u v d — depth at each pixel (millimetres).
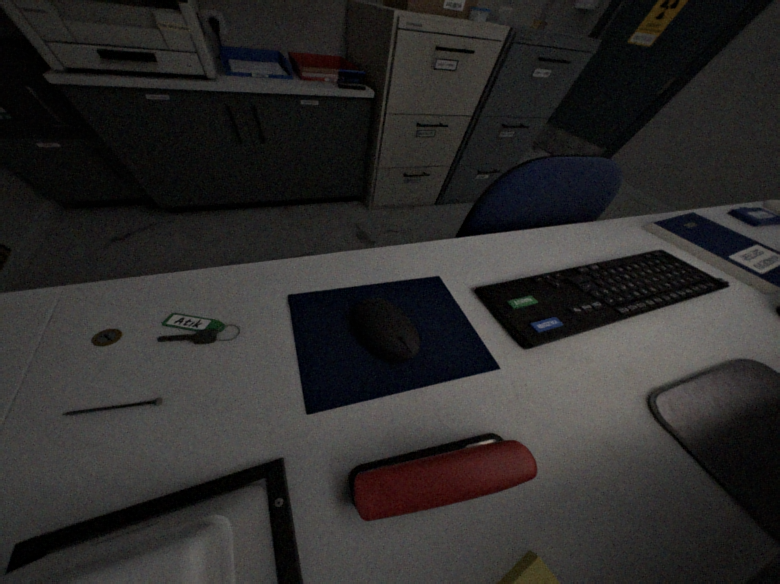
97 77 869
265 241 1407
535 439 264
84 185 1273
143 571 111
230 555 134
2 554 179
